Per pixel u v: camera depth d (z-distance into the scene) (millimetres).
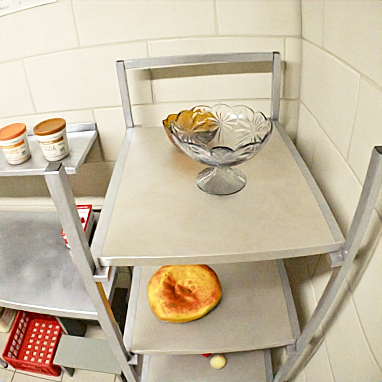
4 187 1382
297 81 963
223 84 1011
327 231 540
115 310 1396
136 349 770
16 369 1533
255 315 804
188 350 729
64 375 1504
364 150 557
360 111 561
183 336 787
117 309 1400
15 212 1426
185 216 642
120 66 930
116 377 1482
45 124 990
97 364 1360
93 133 1134
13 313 1850
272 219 596
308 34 811
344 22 561
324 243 517
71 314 956
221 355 1029
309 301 875
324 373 654
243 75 984
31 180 1337
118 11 924
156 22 930
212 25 912
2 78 1092
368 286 508
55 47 1011
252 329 767
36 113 1159
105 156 1222
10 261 1158
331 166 753
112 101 1095
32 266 1128
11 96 1130
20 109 1156
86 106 1117
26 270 1112
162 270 937
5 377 1481
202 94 1040
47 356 1616
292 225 573
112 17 936
